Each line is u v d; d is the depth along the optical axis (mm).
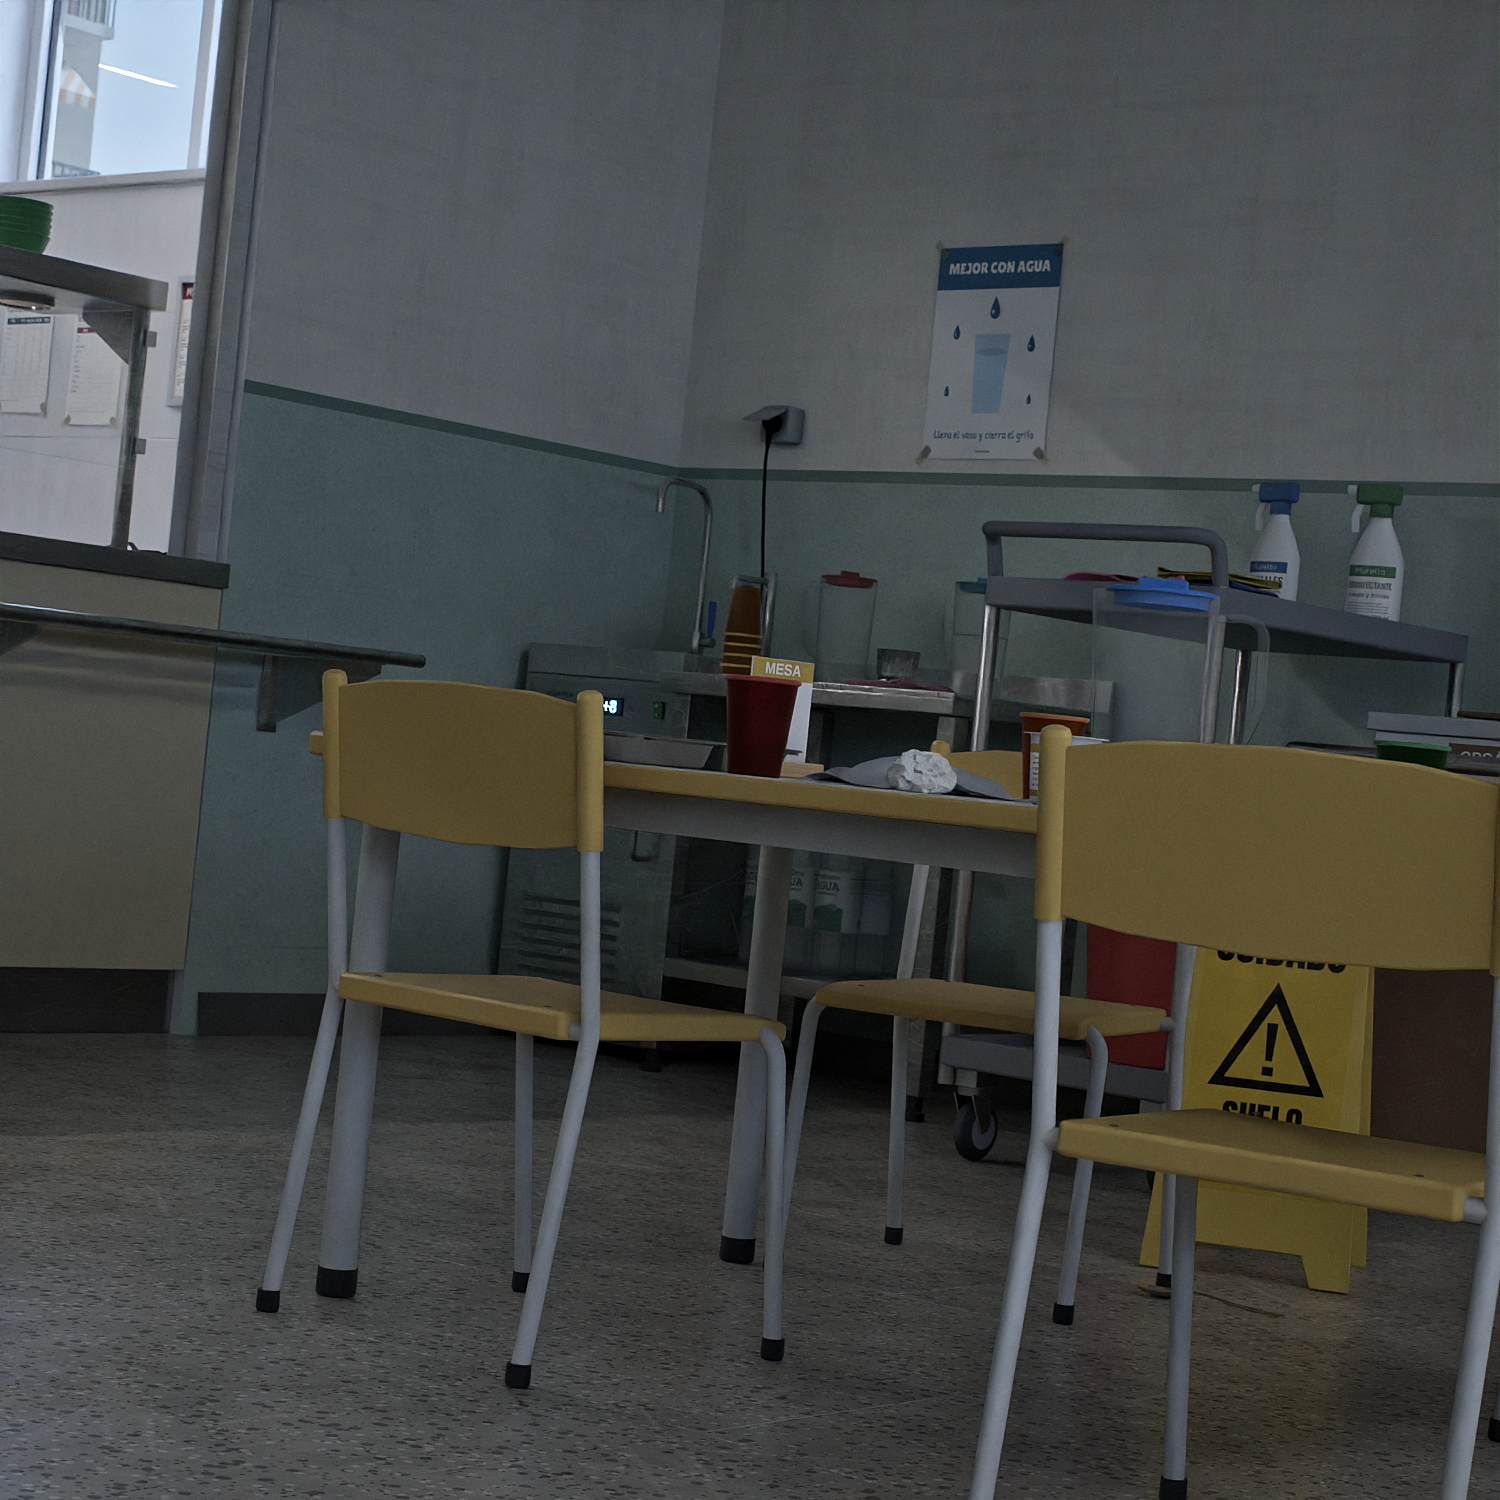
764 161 6621
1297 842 2340
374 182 6014
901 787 2927
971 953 6136
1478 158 5540
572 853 6239
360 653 5690
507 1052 6091
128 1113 4635
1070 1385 3238
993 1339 3462
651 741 3106
